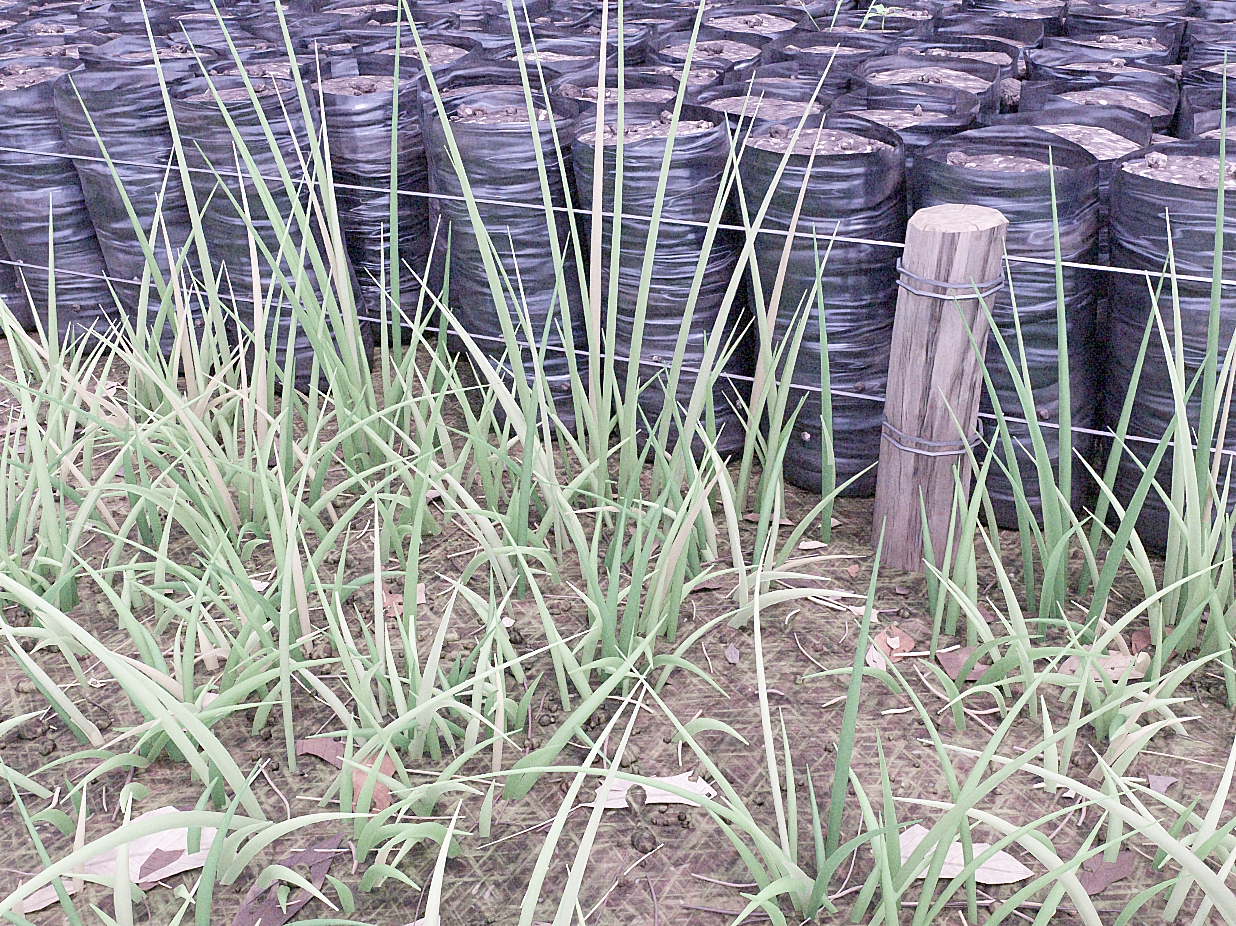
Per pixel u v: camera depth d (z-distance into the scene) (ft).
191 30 3.134
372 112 2.514
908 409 1.786
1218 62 2.557
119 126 2.394
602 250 2.073
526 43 2.830
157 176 2.447
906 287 1.697
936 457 1.805
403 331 2.730
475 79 2.621
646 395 2.147
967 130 2.111
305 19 3.421
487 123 2.183
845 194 1.858
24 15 3.446
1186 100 2.189
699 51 2.850
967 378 1.748
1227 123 2.092
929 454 1.777
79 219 2.613
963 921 1.294
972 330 1.707
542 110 2.209
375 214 2.600
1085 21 2.932
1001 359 1.857
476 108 2.249
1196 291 1.699
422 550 1.969
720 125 2.003
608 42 2.829
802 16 3.127
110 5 3.580
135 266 2.511
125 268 2.523
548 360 2.224
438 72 2.533
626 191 1.988
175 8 3.477
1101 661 1.688
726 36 2.965
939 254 1.654
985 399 1.894
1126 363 1.836
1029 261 1.752
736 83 2.429
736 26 3.058
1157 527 1.886
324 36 3.064
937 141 1.960
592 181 2.021
